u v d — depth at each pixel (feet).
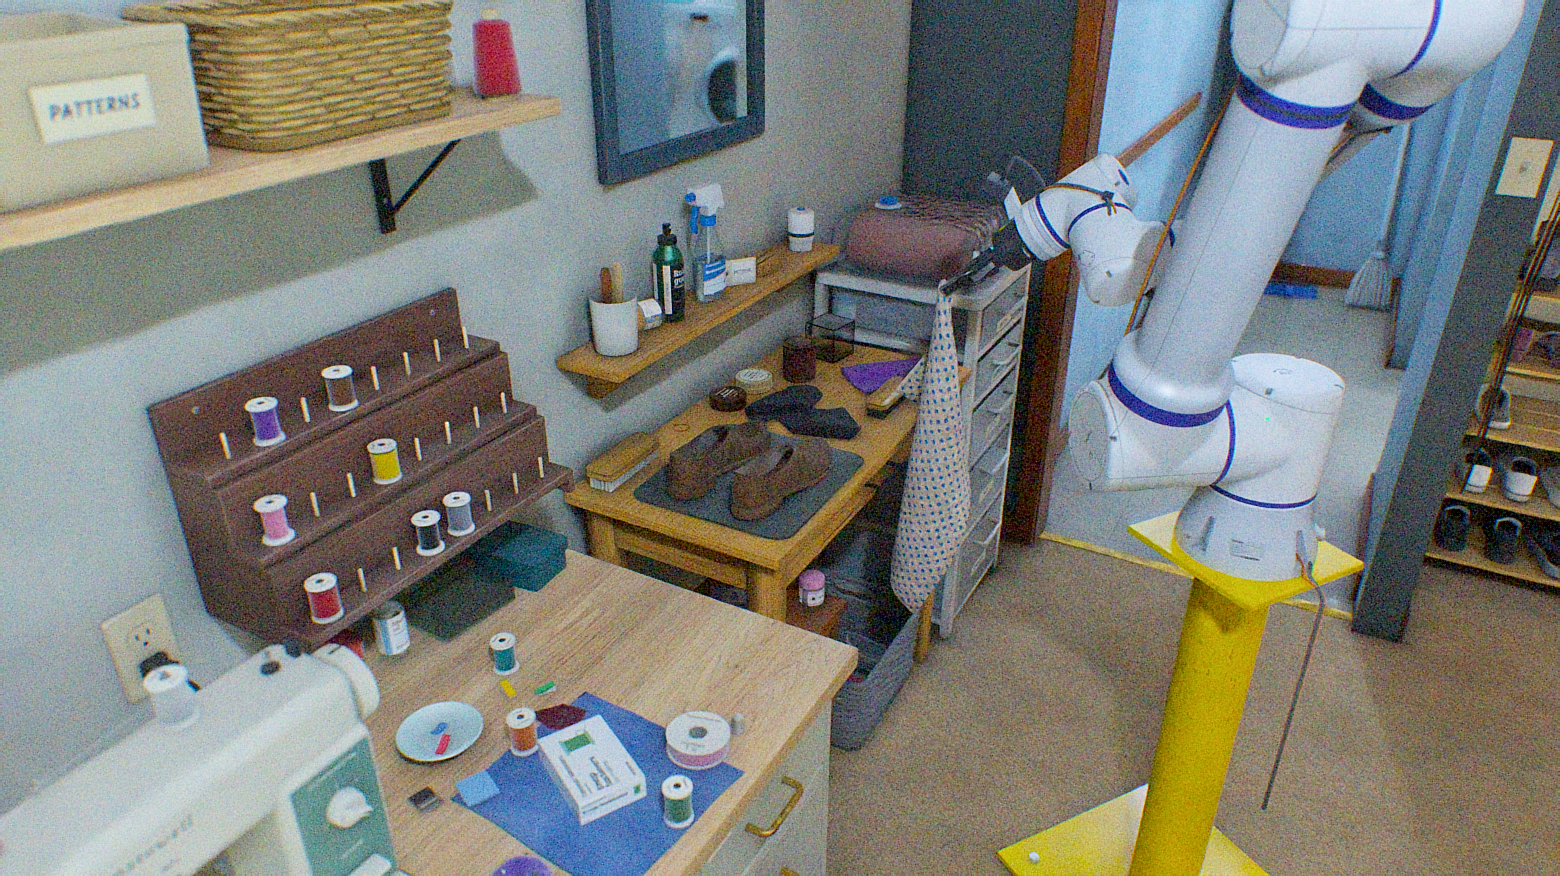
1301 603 9.156
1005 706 8.001
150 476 3.787
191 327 3.795
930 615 8.305
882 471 6.582
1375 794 7.229
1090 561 9.741
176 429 3.783
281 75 3.162
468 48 4.621
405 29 3.499
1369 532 9.526
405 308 4.586
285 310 4.117
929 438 6.283
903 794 7.217
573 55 5.214
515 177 5.054
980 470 8.363
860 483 6.022
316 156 3.255
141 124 2.831
